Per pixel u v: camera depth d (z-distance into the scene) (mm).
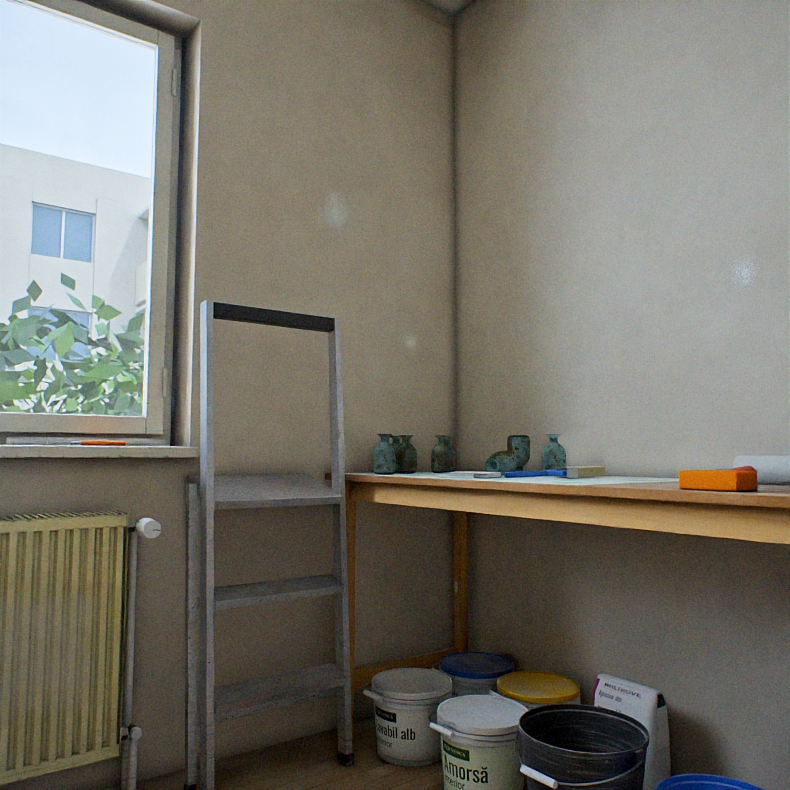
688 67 1880
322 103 2310
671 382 1873
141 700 1849
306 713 2134
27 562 1591
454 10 2655
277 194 2188
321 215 2280
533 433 2261
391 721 1936
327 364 2258
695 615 1786
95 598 1679
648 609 1895
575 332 2144
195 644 1768
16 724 1561
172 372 2119
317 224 2268
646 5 1997
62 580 1632
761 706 1643
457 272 2606
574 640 2088
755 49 1734
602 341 2061
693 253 1841
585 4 2177
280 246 2182
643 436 1934
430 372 2514
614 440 2010
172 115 2114
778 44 1689
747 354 1712
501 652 2327
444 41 2659
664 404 1887
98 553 1690
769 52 1706
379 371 2379
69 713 1623
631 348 1980
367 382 2347
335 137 2332
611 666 1980
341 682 1931
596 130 2118
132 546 1823
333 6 2361
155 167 2032
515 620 2283
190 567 1786
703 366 1802
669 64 1927
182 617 1927
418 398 2473
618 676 1960
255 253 2129
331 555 2222
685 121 1879
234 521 2035
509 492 1607
